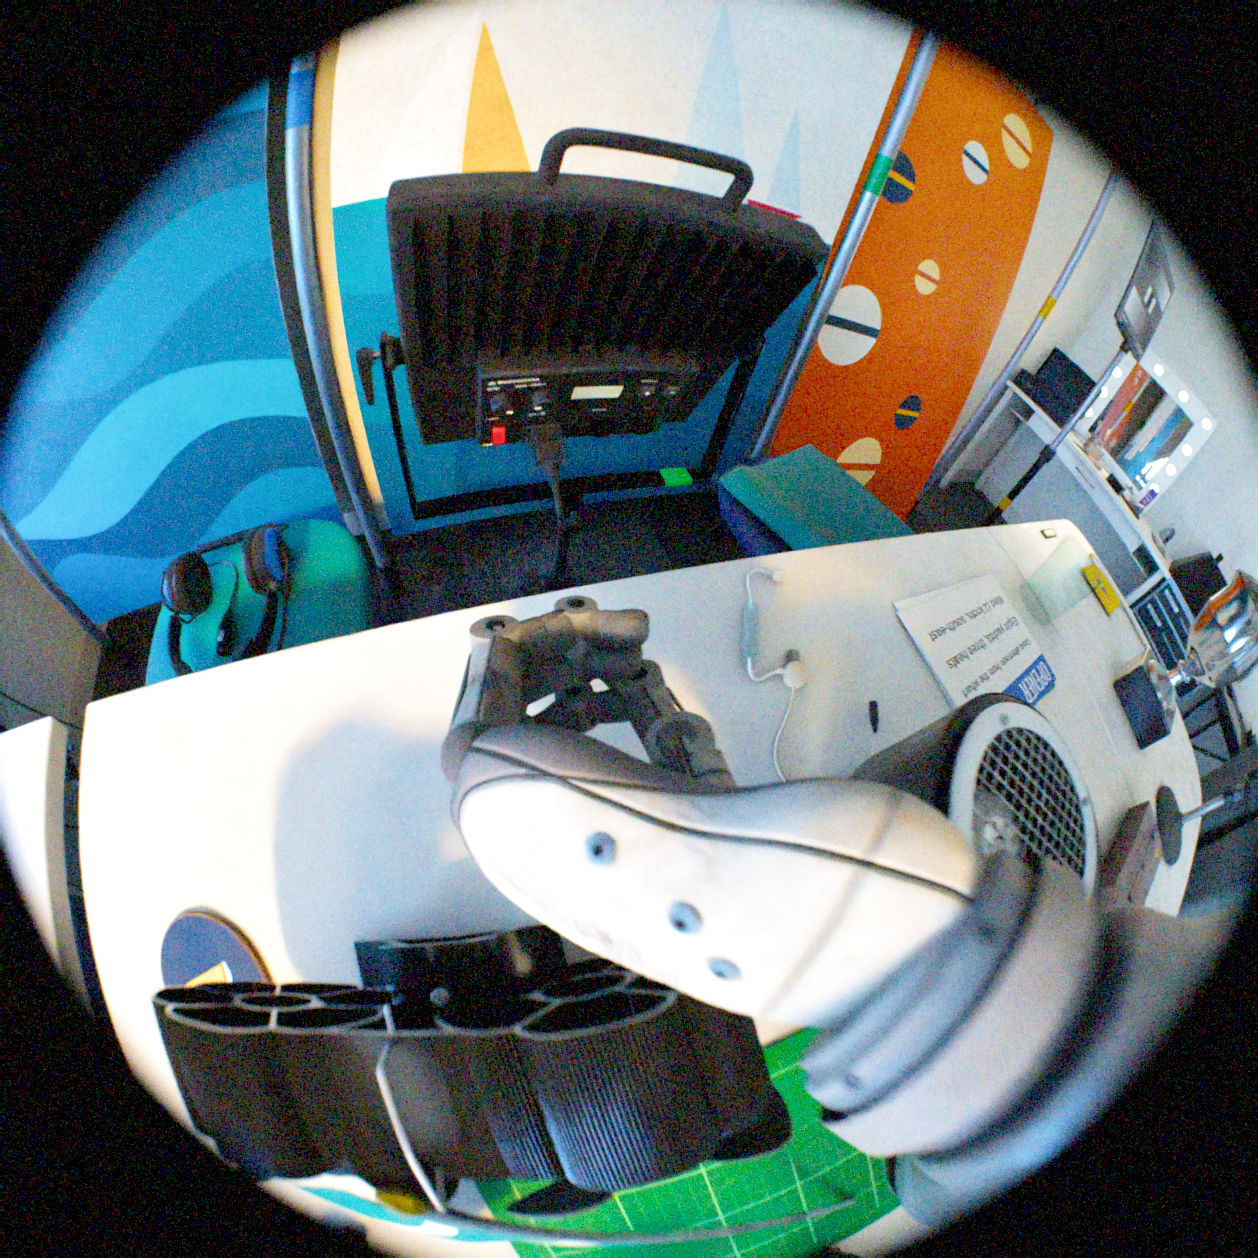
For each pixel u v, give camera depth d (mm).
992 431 1860
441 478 866
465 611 279
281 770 201
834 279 707
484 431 424
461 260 229
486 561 1233
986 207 628
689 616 311
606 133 159
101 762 152
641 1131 63
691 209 227
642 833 69
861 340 958
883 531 741
